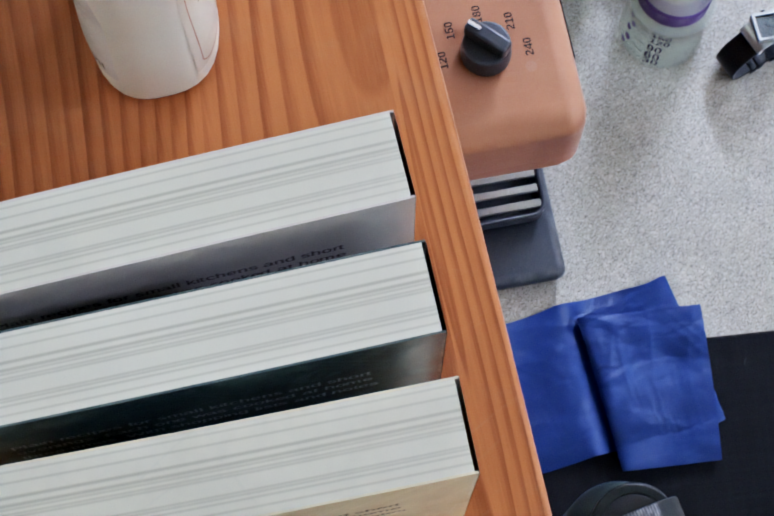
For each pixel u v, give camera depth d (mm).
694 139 1182
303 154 382
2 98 601
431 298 371
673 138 1183
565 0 1218
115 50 556
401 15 611
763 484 1100
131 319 370
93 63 605
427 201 587
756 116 1188
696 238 1159
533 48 881
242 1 613
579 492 1099
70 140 596
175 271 389
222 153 382
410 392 364
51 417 363
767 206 1166
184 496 357
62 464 359
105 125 597
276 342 368
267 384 380
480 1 889
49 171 592
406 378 409
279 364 367
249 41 608
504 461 558
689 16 1121
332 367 378
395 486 358
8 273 373
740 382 1122
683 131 1184
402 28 609
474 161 890
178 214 378
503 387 566
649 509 830
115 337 369
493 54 862
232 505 357
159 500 357
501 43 852
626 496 861
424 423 362
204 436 361
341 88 601
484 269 579
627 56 1203
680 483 1101
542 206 1120
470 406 564
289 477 359
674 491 1099
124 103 600
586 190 1170
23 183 590
